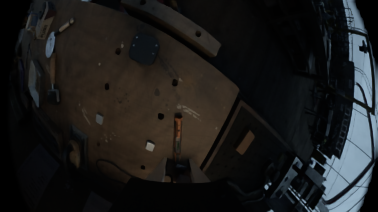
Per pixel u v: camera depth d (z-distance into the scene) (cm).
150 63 26.5
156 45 25.6
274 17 101.6
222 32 113.7
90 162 30.1
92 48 21.1
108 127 29.3
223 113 38.1
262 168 59.9
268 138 54.0
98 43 21.5
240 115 42.8
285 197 118.0
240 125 44.3
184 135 36.7
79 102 23.8
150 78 29.2
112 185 35.4
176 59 29.5
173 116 34.0
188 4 95.5
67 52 17.1
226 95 36.5
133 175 36.4
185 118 35.1
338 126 175.8
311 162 480.8
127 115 30.2
